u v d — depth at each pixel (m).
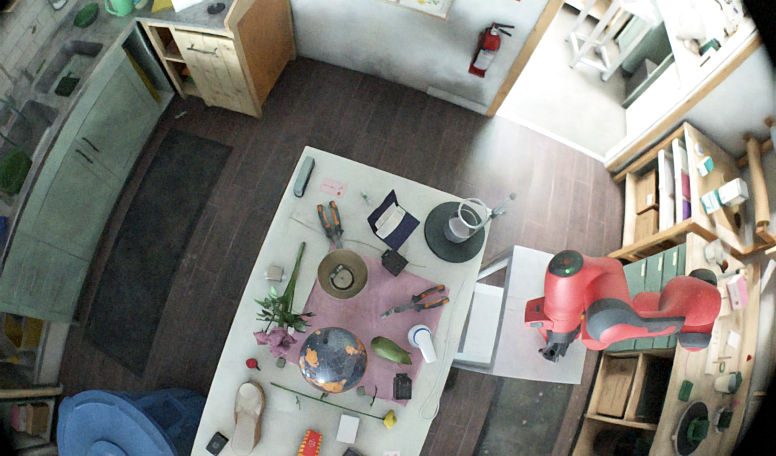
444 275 1.333
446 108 2.577
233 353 1.197
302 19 2.248
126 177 2.134
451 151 2.477
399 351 1.192
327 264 1.271
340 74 2.599
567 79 2.793
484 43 1.850
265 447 1.106
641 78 2.560
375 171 1.430
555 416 2.001
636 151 2.215
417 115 2.540
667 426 1.164
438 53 2.199
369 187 1.409
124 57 1.683
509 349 1.253
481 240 1.369
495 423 1.978
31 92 1.428
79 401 1.073
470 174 2.438
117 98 1.783
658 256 1.776
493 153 2.501
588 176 2.523
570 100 2.723
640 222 2.165
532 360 1.245
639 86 2.486
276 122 2.448
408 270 1.329
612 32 2.631
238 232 2.213
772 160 1.327
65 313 1.761
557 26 3.005
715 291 0.592
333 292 1.259
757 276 1.323
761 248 1.321
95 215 1.917
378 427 1.161
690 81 1.558
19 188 1.342
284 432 1.130
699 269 0.706
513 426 1.975
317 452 0.923
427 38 2.108
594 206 2.454
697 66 1.849
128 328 1.966
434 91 2.544
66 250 1.688
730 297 1.261
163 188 2.251
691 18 1.802
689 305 0.579
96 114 1.644
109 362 1.886
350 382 1.002
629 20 3.238
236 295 2.103
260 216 2.253
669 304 0.595
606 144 2.632
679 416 1.178
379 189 1.410
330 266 1.287
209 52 1.740
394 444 1.145
